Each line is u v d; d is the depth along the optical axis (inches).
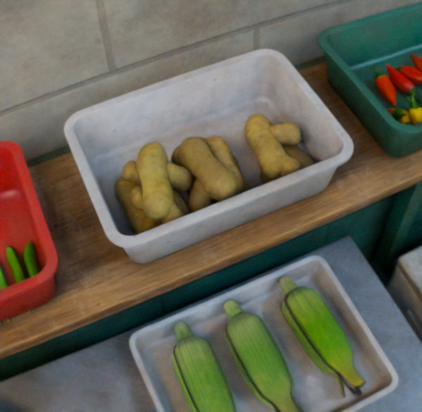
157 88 26.59
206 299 45.46
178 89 27.05
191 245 25.16
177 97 27.35
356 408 38.48
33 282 21.18
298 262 45.04
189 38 29.42
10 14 23.87
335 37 28.89
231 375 41.81
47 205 26.51
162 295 48.41
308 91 26.27
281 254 52.21
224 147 25.27
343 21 33.20
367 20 29.16
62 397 41.17
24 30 24.81
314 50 34.08
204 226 23.96
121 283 24.21
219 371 39.50
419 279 52.59
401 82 29.30
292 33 32.25
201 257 24.82
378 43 30.43
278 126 25.98
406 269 53.46
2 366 46.03
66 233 25.64
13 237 25.39
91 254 25.02
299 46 33.29
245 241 25.20
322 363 39.98
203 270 24.67
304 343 40.99
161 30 28.26
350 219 53.10
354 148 27.93
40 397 41.16
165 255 24.62
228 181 23.02
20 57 25.78
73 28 25.92
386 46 30.84
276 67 27.86
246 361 39.71
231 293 43.73
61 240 25.44
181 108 27.90
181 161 24.79
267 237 25.28
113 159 27.70
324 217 25.86
